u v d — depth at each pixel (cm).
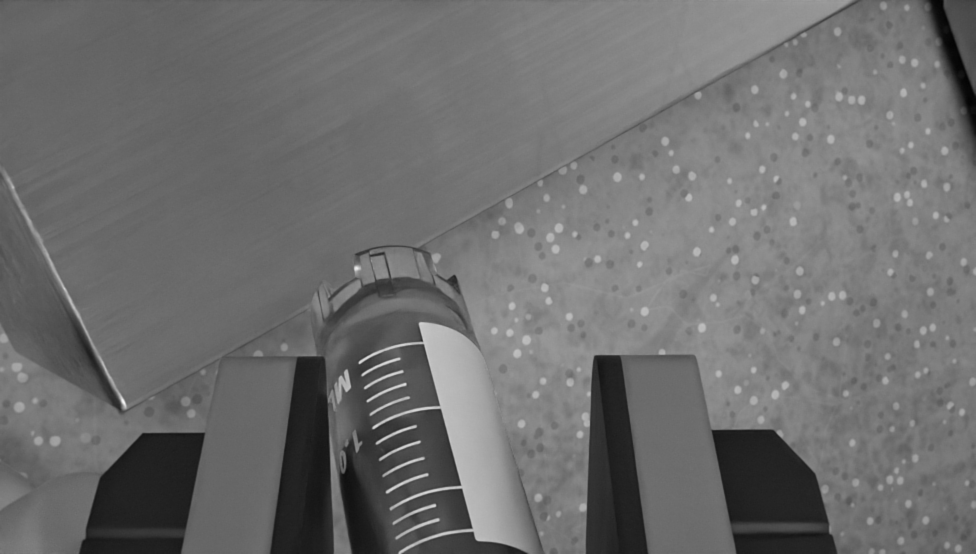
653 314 35.6
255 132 24.5
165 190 24.0
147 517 11.9
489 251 34.0
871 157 37.5
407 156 25.4
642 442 11.9
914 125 37.9
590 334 35.0
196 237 24.2
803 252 37.0
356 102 25.0
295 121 24.7
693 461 11.8
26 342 27.9
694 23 27.2
